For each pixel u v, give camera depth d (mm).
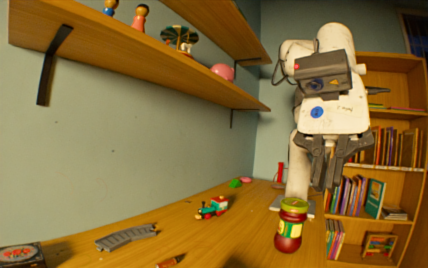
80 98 360
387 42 940
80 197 365
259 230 493
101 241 336
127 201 491
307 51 333
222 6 549
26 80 243
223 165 1013
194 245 400
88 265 251
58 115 317
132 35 254
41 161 284
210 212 561
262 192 874
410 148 730
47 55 271
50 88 294
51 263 214
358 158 922
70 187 343
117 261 290
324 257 336
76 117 356
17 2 108
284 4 1376
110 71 422
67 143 339
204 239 432
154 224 479
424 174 631
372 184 893
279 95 1404
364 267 782
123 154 479
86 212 375
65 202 329
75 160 357
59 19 172
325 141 232
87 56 318
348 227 1056
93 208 394
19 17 136
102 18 204
